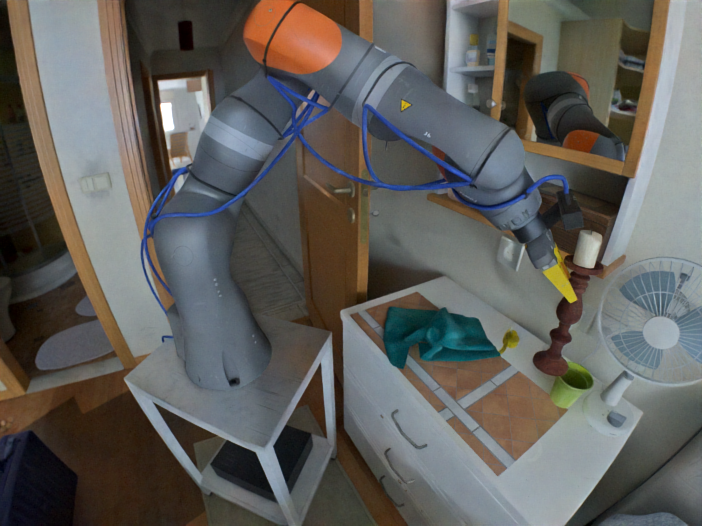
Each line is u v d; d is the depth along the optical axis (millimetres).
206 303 587
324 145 1195
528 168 753
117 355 1578
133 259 1438
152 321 1623
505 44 575
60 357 1639
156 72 4068
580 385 603
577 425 555
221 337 649
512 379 697
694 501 367
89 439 1182
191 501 1011
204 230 528
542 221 454
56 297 2279
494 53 665
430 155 409
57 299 2253
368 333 877
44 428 1177
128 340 1589
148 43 3322
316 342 841
